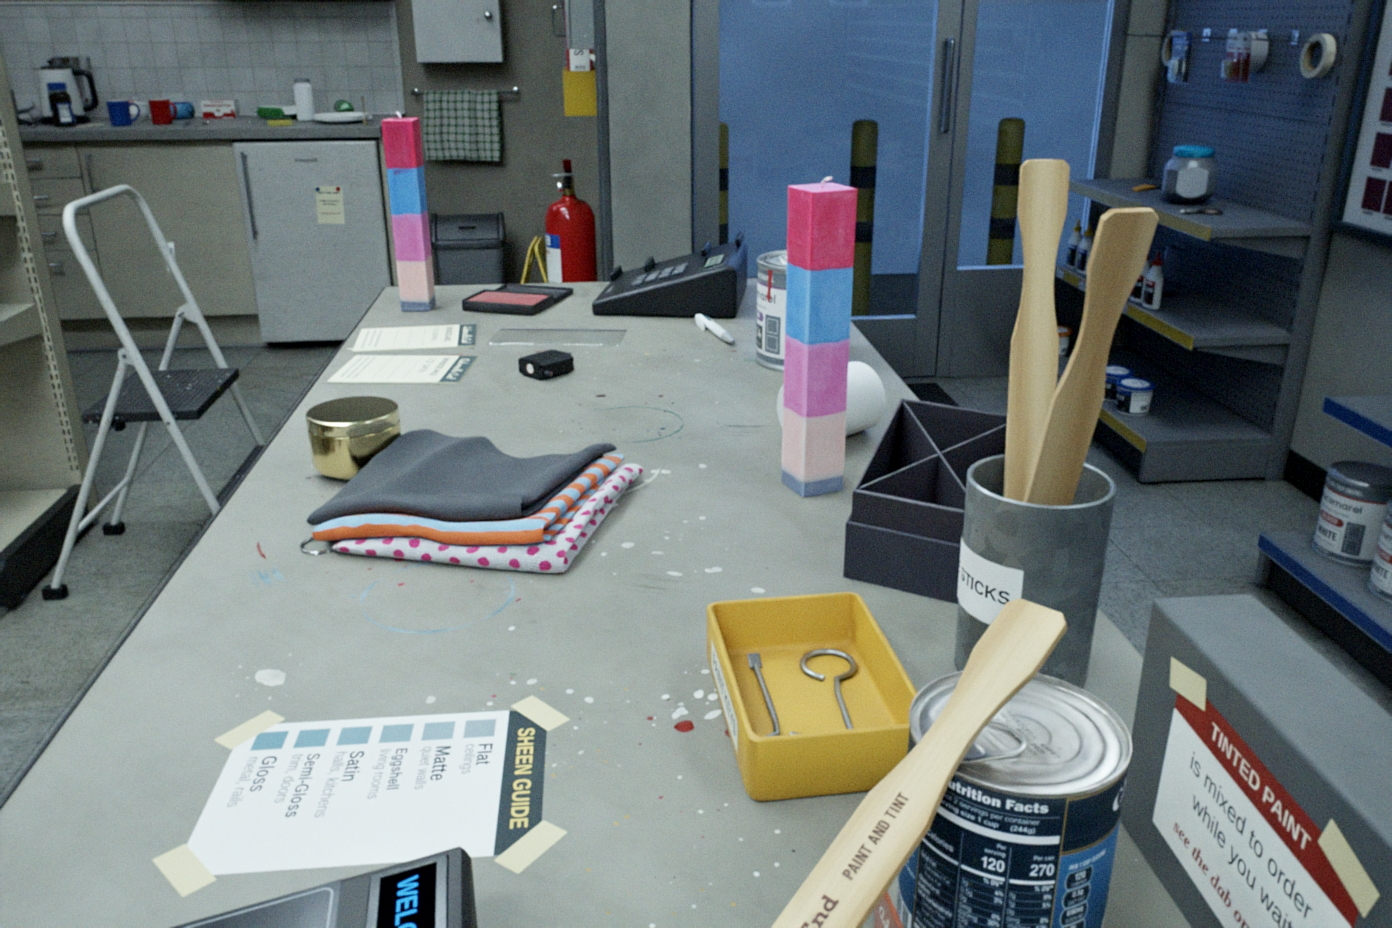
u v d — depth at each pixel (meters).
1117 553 2.946
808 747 0.584
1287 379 3.287
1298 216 3.205
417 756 0.633
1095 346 0.576
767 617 0.722
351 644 0.747
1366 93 2.937
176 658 0.732
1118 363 4.055
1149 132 4.077
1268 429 3.368
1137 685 0.697
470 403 1.211
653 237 1.752
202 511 3.222
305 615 0.783
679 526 0.917
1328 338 3.178
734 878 0.543
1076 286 3.973
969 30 3.922
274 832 0.575
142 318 4.755
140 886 0.540
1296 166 3.206
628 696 0.688
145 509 3.237
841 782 0.596
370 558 0.865
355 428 0.980
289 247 4.604
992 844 0.437
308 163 4.494
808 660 0.718
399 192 1.529
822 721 0.656
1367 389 3.025
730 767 0.623
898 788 0.436
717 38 3.859
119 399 2.696
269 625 0.771
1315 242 3.144
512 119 5.098
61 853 0.562
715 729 0.656
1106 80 4.027
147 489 3.374
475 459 0.986
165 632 0.763
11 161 2.762
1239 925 0.470
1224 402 3.618
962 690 0.456
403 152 1.510
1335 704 0.452
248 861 0.555
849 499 0.967
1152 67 3.996
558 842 0.567
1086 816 0.432
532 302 1.576
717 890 0.536
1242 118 3.461
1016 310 4.304
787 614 0.724
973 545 0.666
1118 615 2.643
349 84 4.974
